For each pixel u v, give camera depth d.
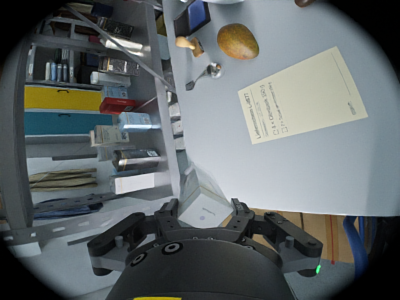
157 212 0.157
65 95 1.785
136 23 0.649
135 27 0.655
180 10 0.551
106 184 1.860
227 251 0.065
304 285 1.176
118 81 0.672
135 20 0.654
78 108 1.853
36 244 1.285
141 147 0.676
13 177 0.322
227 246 0.069
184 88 0.567
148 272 0.056
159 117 0.570
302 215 0.855
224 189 0.483
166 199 0.529
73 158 1.704
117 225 0.132
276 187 0.380
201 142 0.532
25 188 0.613
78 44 0.807
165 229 0.117
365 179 0.266
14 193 0.318
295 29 0.318
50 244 1.445
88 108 1.918
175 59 0.588
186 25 0.532
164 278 0.051
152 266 0.059
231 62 0.433
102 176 1.849
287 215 0.895
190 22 0.502
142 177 0.598
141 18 0.619
